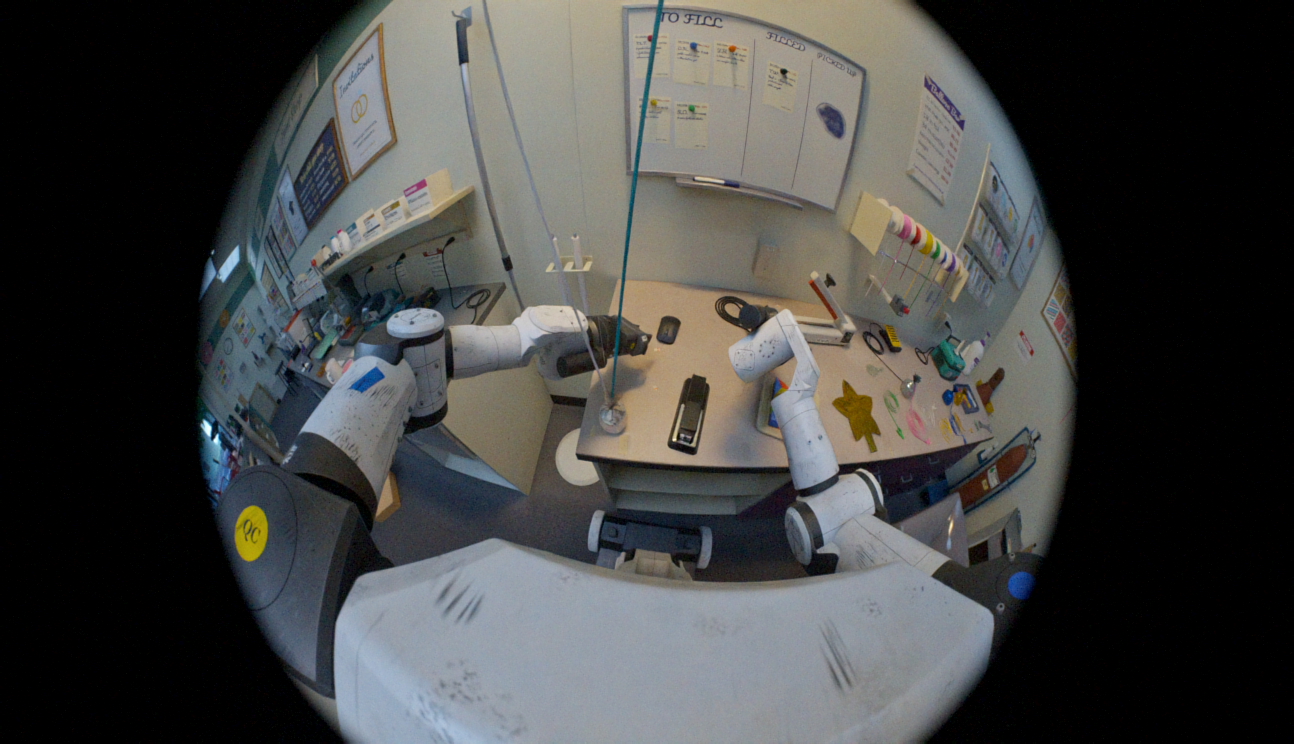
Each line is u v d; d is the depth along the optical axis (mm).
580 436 573
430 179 480
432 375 239
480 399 888
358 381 130
